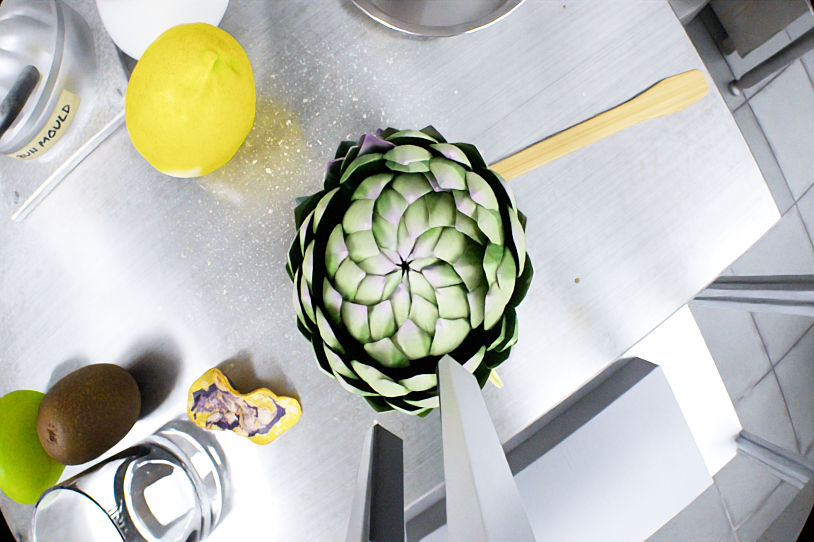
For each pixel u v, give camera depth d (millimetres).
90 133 269
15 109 187
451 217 139
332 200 167
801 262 1008
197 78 191
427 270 132
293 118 271
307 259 140
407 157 133
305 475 261
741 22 921
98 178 277
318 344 172
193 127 201
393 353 139
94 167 278
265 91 273
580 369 255
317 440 261
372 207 140
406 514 890
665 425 773
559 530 775
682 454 768
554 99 263
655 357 877
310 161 268
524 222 173
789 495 978
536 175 261
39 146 254
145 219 274
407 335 135
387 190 146
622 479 773
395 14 267
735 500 990
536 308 258
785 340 1002
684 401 869
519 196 261
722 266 253
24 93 195
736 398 1004
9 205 271
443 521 798
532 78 264
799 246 1010
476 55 267
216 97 200
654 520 765
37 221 279
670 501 765
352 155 162
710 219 254
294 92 272
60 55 235
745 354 1008
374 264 135
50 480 232
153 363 269
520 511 83
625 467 774
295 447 262
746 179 254
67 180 279
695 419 866
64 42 240
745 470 993
